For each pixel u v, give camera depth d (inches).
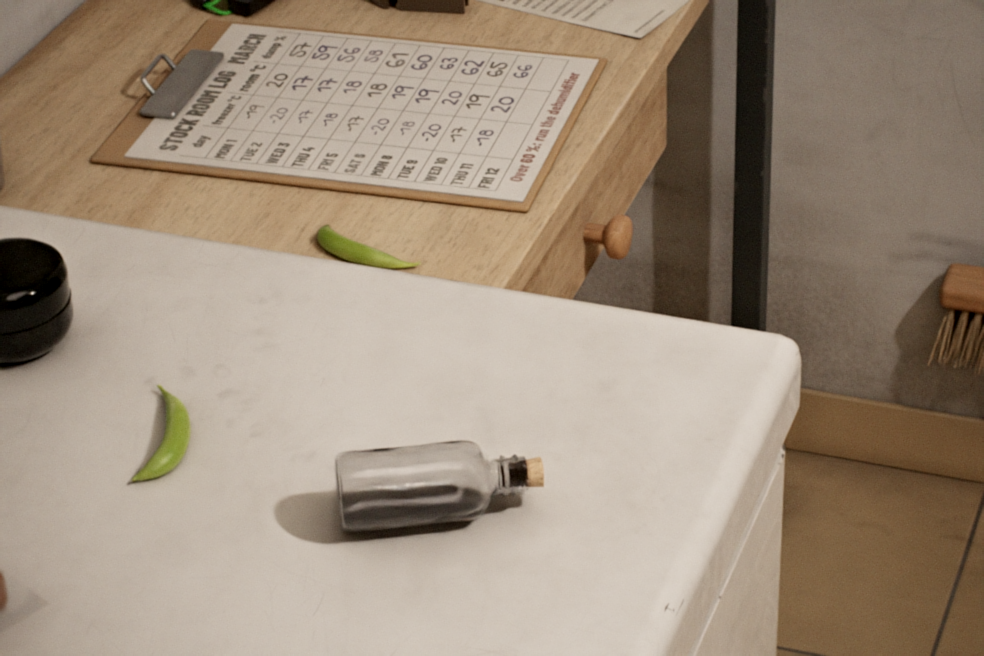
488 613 46.00
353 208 65.44
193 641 45.54
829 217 99.95
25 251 53.47
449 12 74.94
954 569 99.30
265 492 49.30
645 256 104.01
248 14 75.02
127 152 67.95
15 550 47.94
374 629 45.70
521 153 67.22
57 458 50.44
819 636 96.16
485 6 75.30
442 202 65.45
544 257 65.73
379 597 46.47
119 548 47.91
